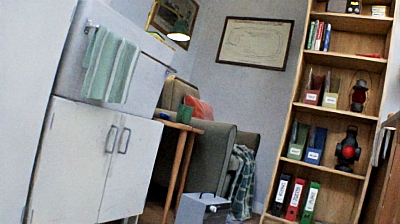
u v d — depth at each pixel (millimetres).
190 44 2578
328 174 2008
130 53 980
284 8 2375
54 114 793
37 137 762
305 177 2078
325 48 1916
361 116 1742
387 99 1917
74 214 934
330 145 2034
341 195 1943
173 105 2013
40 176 789
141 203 1289
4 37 625
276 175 1984
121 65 933
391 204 1360
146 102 1236
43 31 714
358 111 1826
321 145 2052
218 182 1618
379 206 1384
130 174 1178
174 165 1403
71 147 878
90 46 849
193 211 1249
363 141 1934
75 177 913
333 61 1997
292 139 1947
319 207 1997
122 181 1139
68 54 850
